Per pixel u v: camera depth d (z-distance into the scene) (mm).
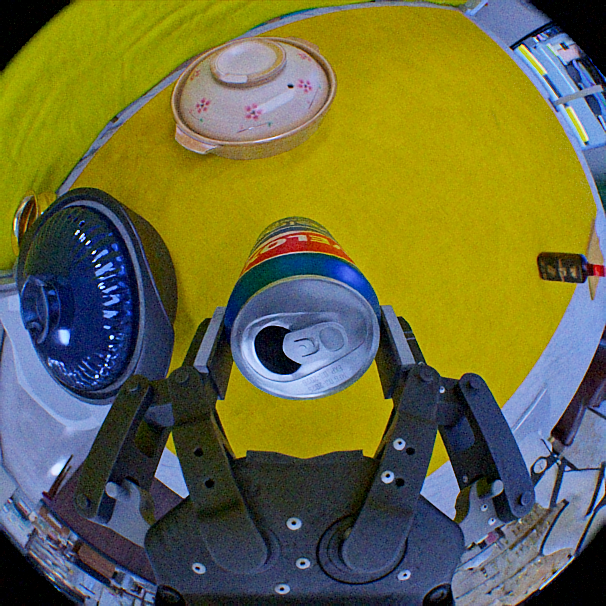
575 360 400
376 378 342
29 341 913
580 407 678
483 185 313
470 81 280
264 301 85
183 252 302
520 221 326
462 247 324
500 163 309
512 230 327
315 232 128
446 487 402
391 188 307
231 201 297
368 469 54
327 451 355
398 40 262
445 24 244
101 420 328
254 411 337
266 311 87
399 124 293
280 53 182
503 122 296
